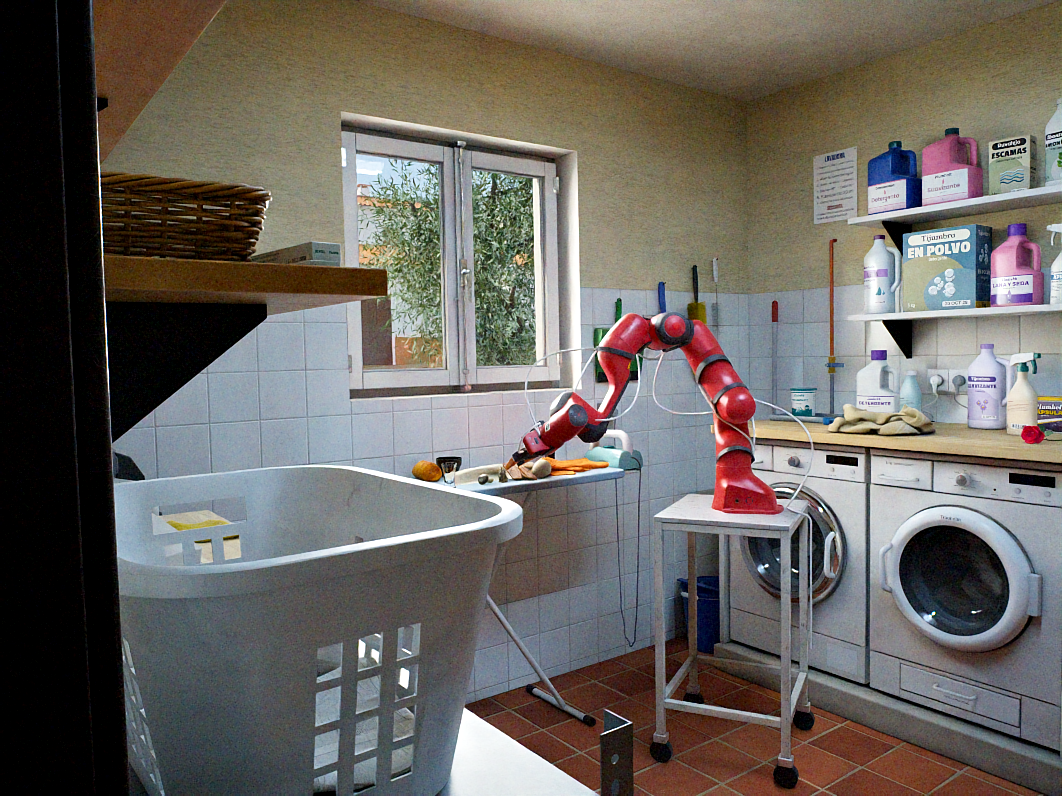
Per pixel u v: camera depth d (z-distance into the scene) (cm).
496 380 313.4
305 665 59.5
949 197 289.0
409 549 61.2
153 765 65.1
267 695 58.3
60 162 24.3
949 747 250.0
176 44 108.1
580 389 326.3
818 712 285.3
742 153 381.0
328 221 261.8
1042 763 228.2
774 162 370.7
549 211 326.2
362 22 266.7
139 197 59.9
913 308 302.6
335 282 61.8
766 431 301.2
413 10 273.3
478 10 274.6
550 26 289.5
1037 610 230.6
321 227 260.5
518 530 70.4
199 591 53.2
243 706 57.8
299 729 60.2
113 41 106.4
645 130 343.8
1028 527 234.3
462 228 299.9
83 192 25.7
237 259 65.9
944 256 292.5
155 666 57.9
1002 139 290.7
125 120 141.3
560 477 269.4
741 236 382.2
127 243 60.5
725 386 249.7
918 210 292.8
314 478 104.1
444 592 66.2
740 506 252.4
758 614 316.1
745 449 252.5
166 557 116.9
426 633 65.9
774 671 275.3
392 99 273.9
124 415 64.0
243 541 100.2
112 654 26.6
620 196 336.5
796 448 298.1
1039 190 260.0
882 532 271.7
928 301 298.0
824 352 354.3
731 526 239.0
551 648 321.3
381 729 64.8
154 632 56.9
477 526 65.8
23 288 23.8
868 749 257.8
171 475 235.6
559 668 324.0
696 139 362.5
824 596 289.1
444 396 289.3
